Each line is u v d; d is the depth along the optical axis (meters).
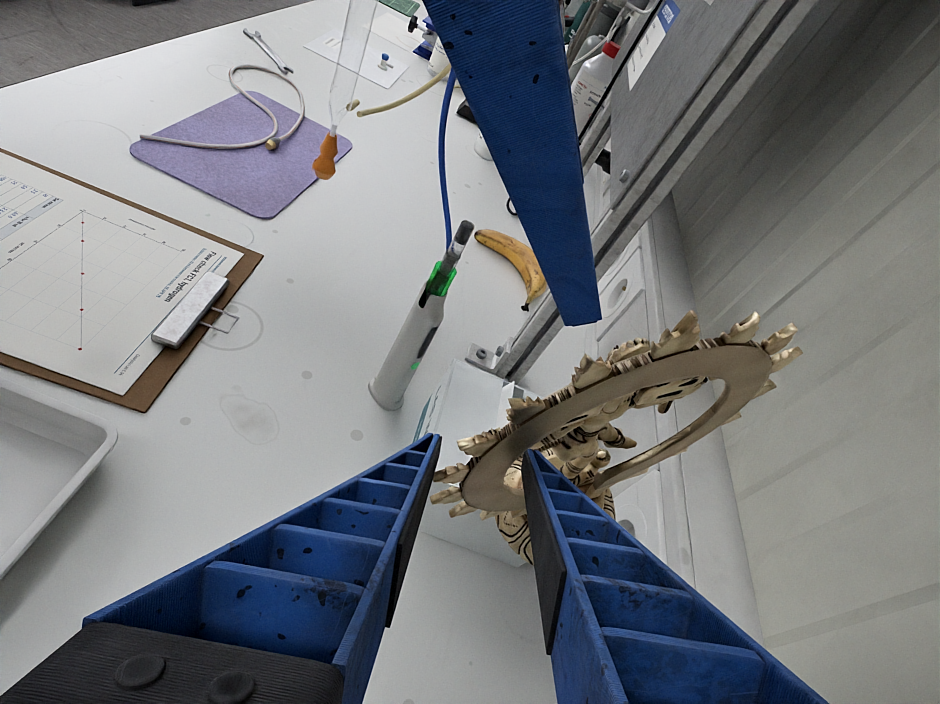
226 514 0.375
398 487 0.117
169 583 0.066
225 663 0.053
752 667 0.070
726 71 0.348
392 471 0.132
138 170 0.571
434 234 0.732
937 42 0.350
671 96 0.407
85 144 0.563
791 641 0.255
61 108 0.585
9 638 0.283
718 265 0.499
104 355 0.411
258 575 0.071
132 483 0.362
